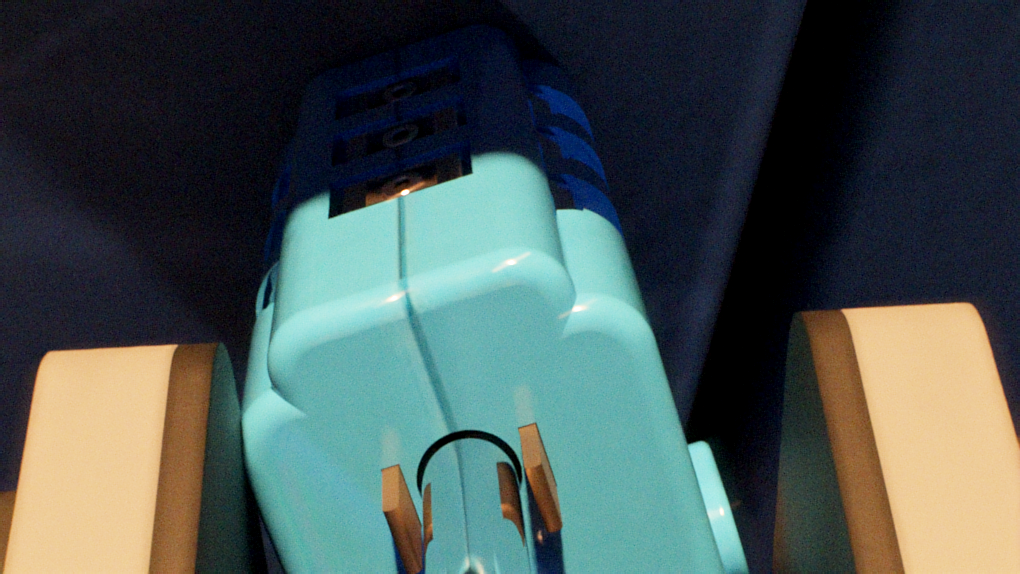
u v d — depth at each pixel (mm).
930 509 75
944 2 122
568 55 122
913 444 77
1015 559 73
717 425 141
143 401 80
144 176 124
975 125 126
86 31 120
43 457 78
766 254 136
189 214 125
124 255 126
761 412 134
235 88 122
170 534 75
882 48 124
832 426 78
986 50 124
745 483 136
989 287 130
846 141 126
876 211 128
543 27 122
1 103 122
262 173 124
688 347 131
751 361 135
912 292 130
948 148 126
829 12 131
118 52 121
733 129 125
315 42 121
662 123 125
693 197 127
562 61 123
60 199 124
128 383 81
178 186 124
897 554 73
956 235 129
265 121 123
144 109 122
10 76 121
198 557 75
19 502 76
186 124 123
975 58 124
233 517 85
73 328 128
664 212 127
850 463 76
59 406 80
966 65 124
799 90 135
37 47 120
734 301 142
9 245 125
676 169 126
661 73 123
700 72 123
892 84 124
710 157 126
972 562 73
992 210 128
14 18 120
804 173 130
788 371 88
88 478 77
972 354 80
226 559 82
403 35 121
